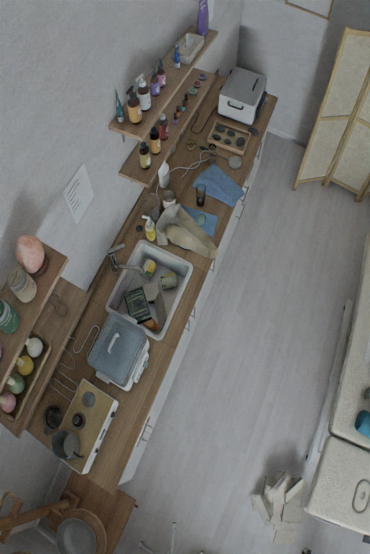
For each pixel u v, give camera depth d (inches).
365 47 78.97
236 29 110.25
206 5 65.70
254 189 132.11
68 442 60.94
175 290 82.73
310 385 100.85
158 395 80.05
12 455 60.53
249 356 105.17
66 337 54.46
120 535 79.33
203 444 94.32
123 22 49.20
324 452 71.14
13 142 37.80
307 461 89.00
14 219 43.19
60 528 60.92
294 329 108.58
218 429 96.10
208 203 85.49
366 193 125.66
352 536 80.42
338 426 72.94
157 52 64.38
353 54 80.87
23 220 45.21
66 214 55.78
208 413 98.10
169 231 79.30
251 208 128.28
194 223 81.30
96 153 58.04
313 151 114.62
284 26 104.30
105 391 66.61
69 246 60.29
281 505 82.04
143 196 84.86
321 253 120.29
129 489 88.72
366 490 66.07
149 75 64.29
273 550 80.68
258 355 105.25
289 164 138.04
